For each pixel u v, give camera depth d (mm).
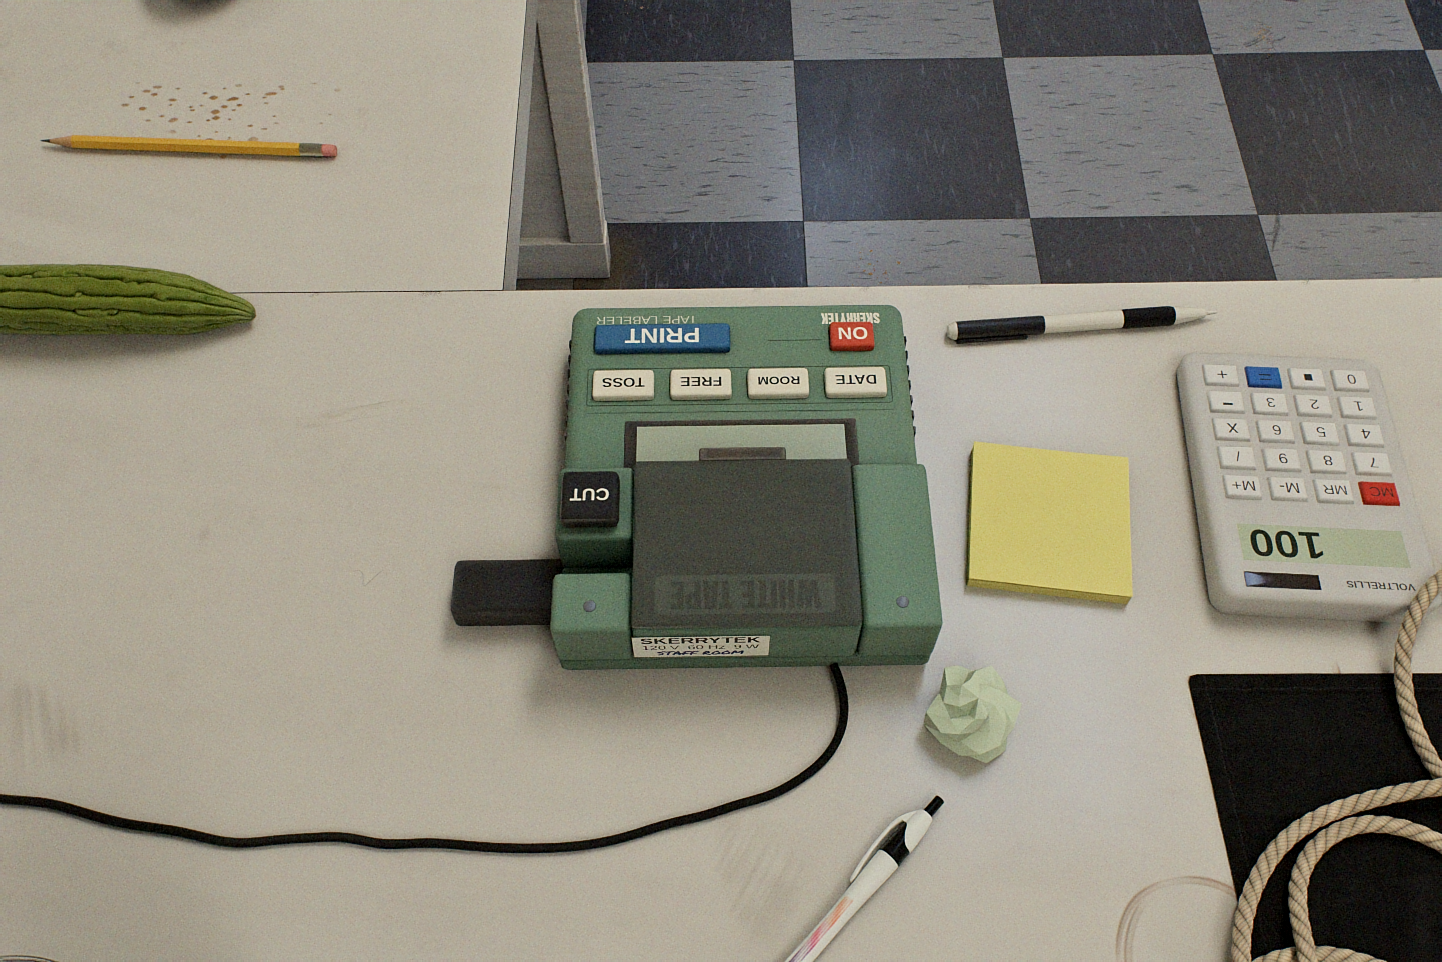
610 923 554
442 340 705
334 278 725
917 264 1737
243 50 814
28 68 805
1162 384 691
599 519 583
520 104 801
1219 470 646
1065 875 564
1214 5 1985
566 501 586
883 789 582
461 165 768
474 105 792
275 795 581
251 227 744
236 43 817
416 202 753
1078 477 652
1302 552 620
